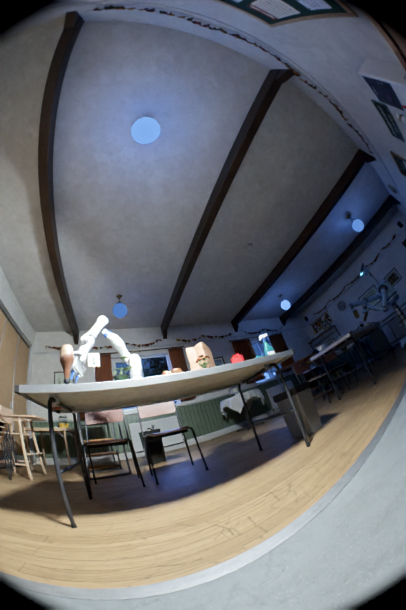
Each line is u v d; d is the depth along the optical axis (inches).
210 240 127.23
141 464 88.44
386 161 63.33
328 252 174.77
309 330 277.65
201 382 52.99
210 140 72.91
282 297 226.79
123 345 59.33
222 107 59.40
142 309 168.89
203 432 151.07
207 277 158.43
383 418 29.10
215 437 150.63
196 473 52.28
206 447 107.53
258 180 96.97
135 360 57.29
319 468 25.50
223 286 174.84
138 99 48.95
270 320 267.04
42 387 28.19
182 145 72.34
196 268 146.16
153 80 43.14
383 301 96.24
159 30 22.08
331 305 242.35
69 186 70.39
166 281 148.56
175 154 75.36
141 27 18.90
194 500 29.81
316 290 221.79
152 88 46.23
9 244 77.25
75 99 39.04
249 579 5.46
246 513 19.59
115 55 28.25
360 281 200.53
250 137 68.44
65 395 34.62
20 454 71.79
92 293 134.18
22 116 32.82
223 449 84.75
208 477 44.93
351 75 19.00
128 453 120.67
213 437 150.14
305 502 16.65
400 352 98.33
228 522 18.13
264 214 119.25
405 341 85.97
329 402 93.64
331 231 148.62
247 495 26.33
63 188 69.80
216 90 51.83
